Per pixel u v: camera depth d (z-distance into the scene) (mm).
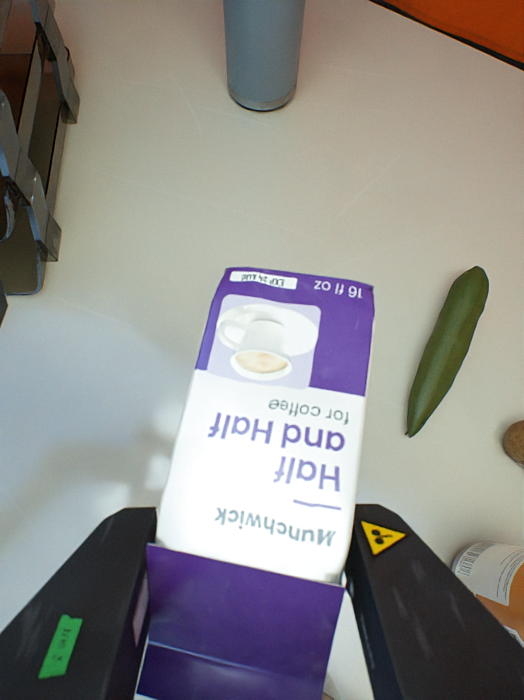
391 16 582
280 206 486
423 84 546
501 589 290
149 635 138
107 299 448
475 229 483
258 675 133
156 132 514
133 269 459
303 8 433
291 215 483
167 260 463
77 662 99
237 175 497
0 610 360
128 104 526
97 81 536
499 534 387
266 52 449
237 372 142
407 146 515
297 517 125
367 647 121
